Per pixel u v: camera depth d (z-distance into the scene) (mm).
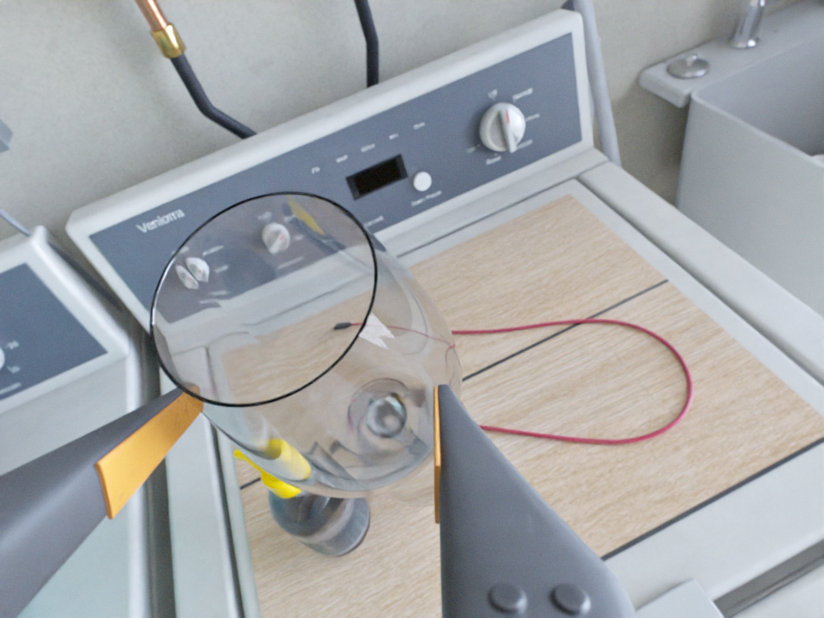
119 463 106
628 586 381
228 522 490
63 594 472
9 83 576
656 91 898
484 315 570
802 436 421
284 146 586
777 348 484
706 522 397
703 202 924
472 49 628
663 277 551
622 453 443
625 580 384
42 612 465
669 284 544
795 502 393
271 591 432
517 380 510
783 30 899
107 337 633
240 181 588
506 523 78
